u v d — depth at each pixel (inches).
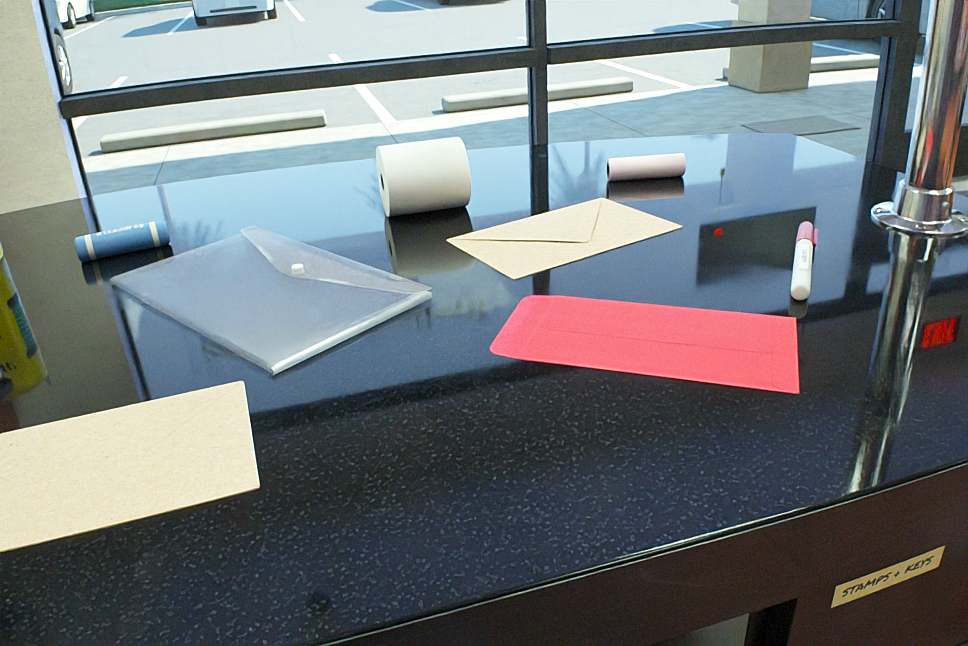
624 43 111.55
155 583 12.27
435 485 14.17
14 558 12.84
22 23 87.69
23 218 31.14
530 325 19.83
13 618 11.58
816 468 14.02
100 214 30.84
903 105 133.37
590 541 12.65
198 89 97.76
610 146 36.21
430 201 27.76
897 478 13.59
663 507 13.30
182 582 12.28
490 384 17.30
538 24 107.96
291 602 11.80
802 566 13.66
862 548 13.99
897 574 15.59
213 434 16.04
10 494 14.32
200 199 31.89
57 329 21.19
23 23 87.73
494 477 14.29
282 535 13.18
